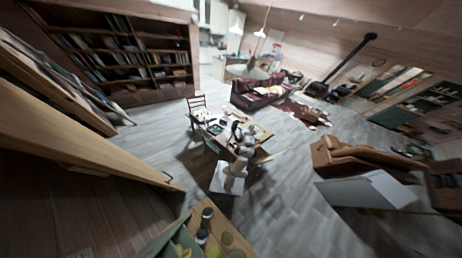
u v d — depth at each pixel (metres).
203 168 1.976
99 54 1.926
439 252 1.681
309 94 5.068
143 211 0.930
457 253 1.711
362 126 3.991
